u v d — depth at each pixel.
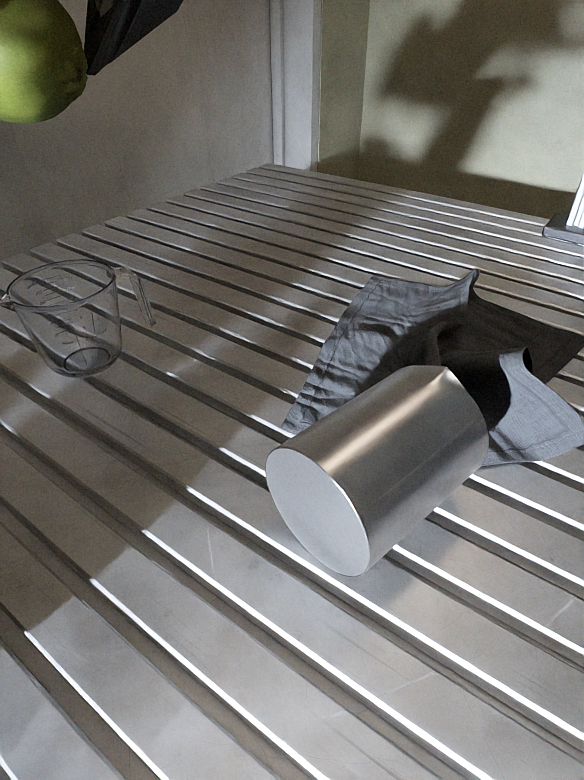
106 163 0.864
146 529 0.254
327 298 0.455
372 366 0.362
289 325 0.409
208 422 0.318
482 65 1.038
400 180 1.289
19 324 0.416
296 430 0.310
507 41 0.987
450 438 0.223
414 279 0.474
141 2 0.212
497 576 0.232
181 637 0.211
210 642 0.209
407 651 0.207
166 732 0.182
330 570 0.236
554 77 0.971
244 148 1.121
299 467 0.211
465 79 1.072
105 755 0.186
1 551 0.244
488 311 0.423
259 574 0.234
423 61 1.104
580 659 0.207
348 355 0.371
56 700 0.201
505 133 1.081
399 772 0.172
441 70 1.091
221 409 0.341
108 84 0.809
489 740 0.179
